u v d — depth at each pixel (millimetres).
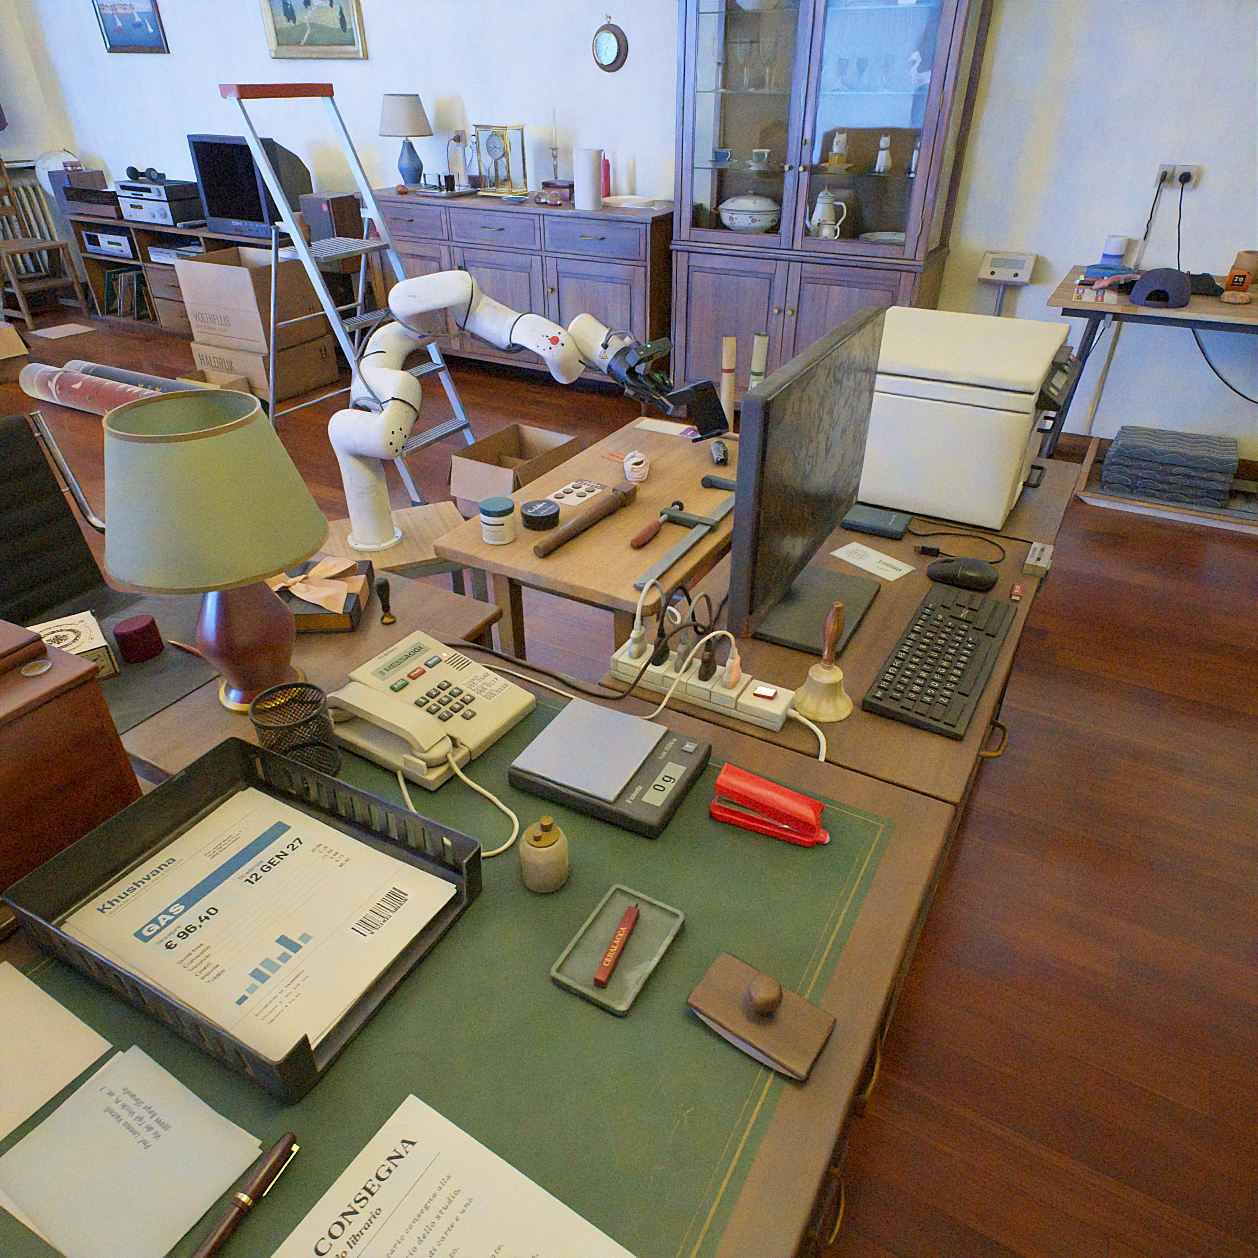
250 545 1065
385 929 826
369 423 1902
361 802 914
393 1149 670
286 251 3212
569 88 4253
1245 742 2245
